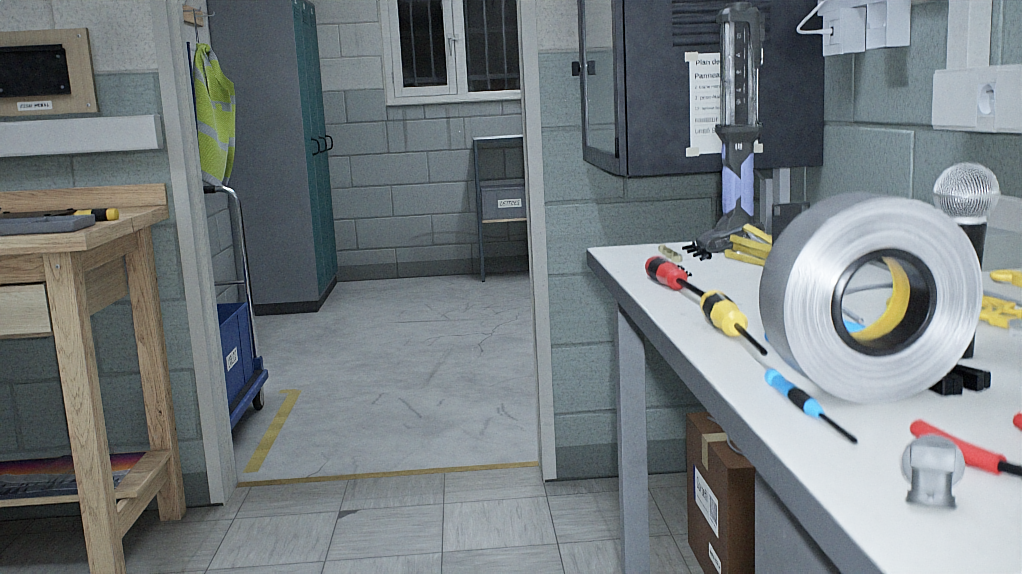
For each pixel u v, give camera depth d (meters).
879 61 1.738
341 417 3.498
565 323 2.717
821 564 0.612
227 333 3.214
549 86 2.584
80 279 2.079
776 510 0.699
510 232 6.288
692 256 1.330
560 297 2.702
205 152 4.471
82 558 2.468
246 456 3.147
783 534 0.686
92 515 2.148
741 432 0.668
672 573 2.235
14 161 2.535
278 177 5.199
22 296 2.042
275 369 4.204
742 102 1.315
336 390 3.840
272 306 5.340
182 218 2.589
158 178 2.567
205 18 4.972
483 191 5.919
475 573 2.283
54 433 2.686
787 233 0.683
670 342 0.886
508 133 6.161
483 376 3.932
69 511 2.734
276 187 5.209
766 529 0.726
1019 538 0.469
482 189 5.916
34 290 2.041
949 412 0.652
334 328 4.941
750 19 1.290
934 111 1.440
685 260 1.301
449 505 2.679
